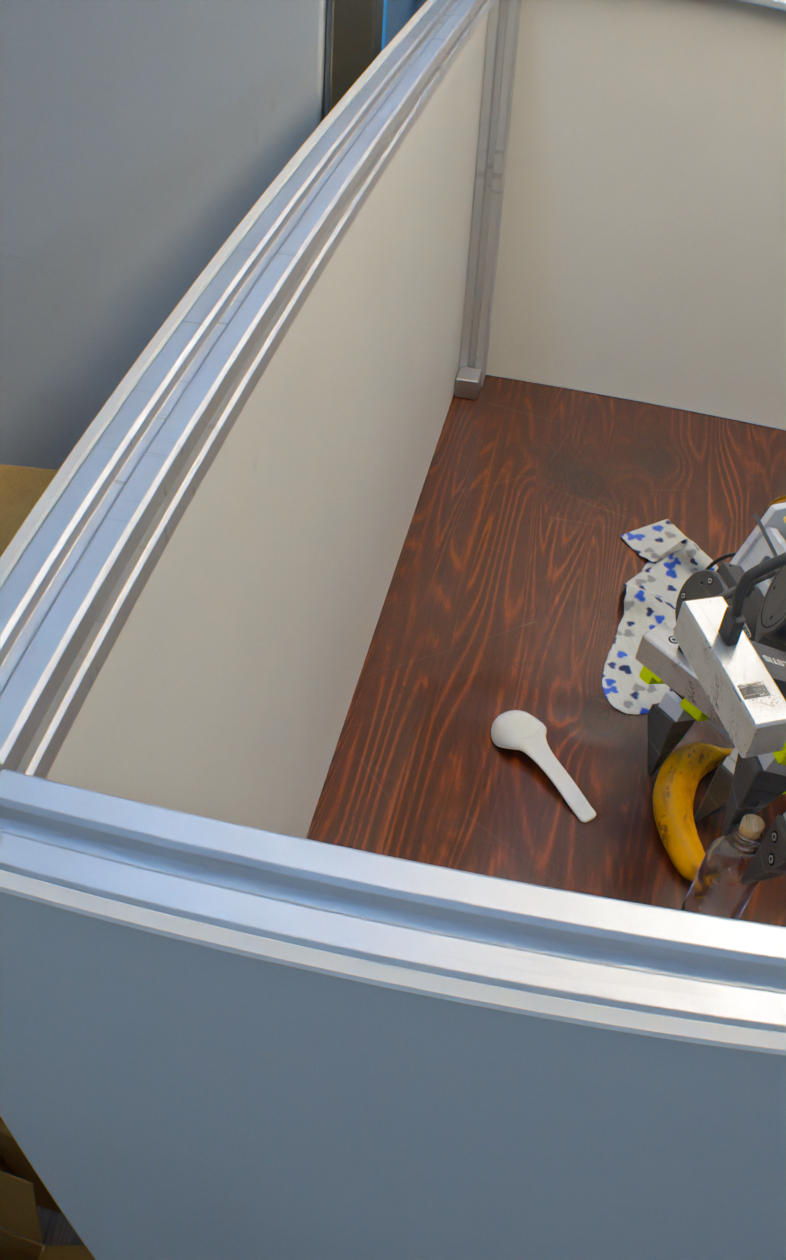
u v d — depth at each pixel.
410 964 0.272
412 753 1.049
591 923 0.281
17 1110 0.395
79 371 1.442
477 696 1.099
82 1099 0.367
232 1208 0.415
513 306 1.401
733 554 0.940
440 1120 0.314
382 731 1.065
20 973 0.309
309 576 0.810
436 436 1.350
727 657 0.603
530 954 0.274
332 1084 0.311
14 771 0.306
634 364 1.419
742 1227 0.338
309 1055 0.301
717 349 1.378
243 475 0.603
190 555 0.541
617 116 1.207
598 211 1.292
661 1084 0.276
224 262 0.503
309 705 0.893
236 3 1.084
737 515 1.305
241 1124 0.348
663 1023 0.262
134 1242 0.495
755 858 0.717
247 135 1.190
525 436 1.387
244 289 0.497
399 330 0.977
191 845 0.292
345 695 1.050
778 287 1.303
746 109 1.164
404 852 0.975
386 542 1.124
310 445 0.739
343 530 0.900
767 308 1.325
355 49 1.105
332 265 0.701
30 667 0.330
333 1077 0.308
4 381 1.472
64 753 0.431
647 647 0.870
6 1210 1.267
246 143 1.197
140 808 0.298
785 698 0.617
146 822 0.296
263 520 0.660
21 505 1.193
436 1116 0.313
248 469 0.610
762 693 0.586
